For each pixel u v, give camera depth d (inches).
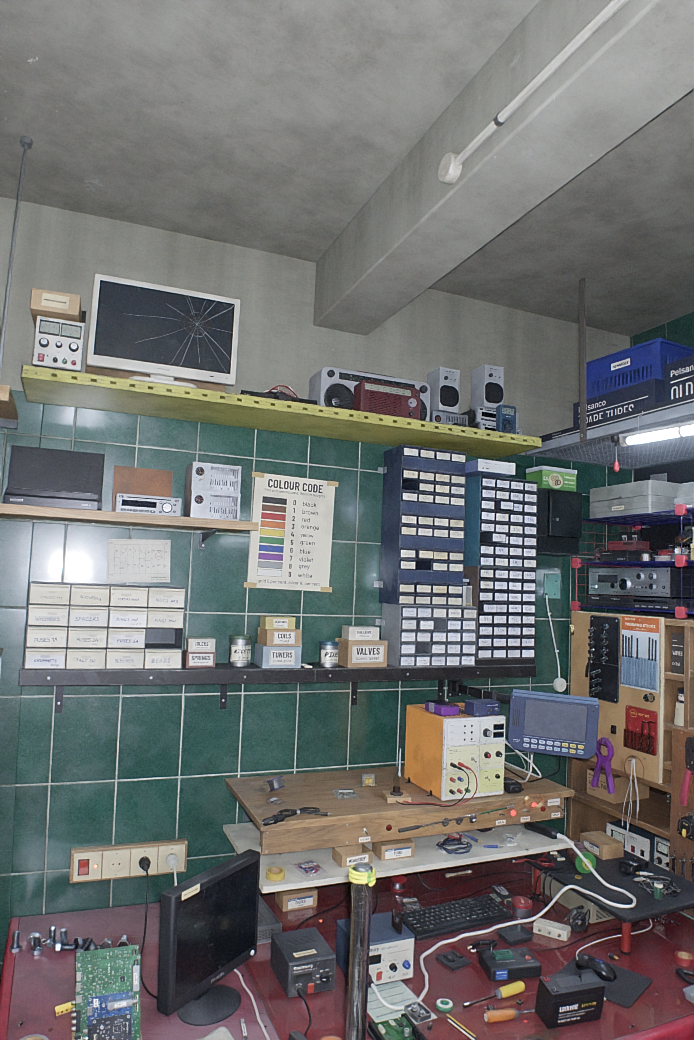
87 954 59.36
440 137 65.93
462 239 71.93
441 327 107.39
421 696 101.19
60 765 81.58
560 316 115.60
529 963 70.71
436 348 106.74
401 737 93.62
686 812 87.24
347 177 77.89
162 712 86.75
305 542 95.79
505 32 55.40
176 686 87.66
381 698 98.68
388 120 67.58
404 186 72.93
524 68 53.21
